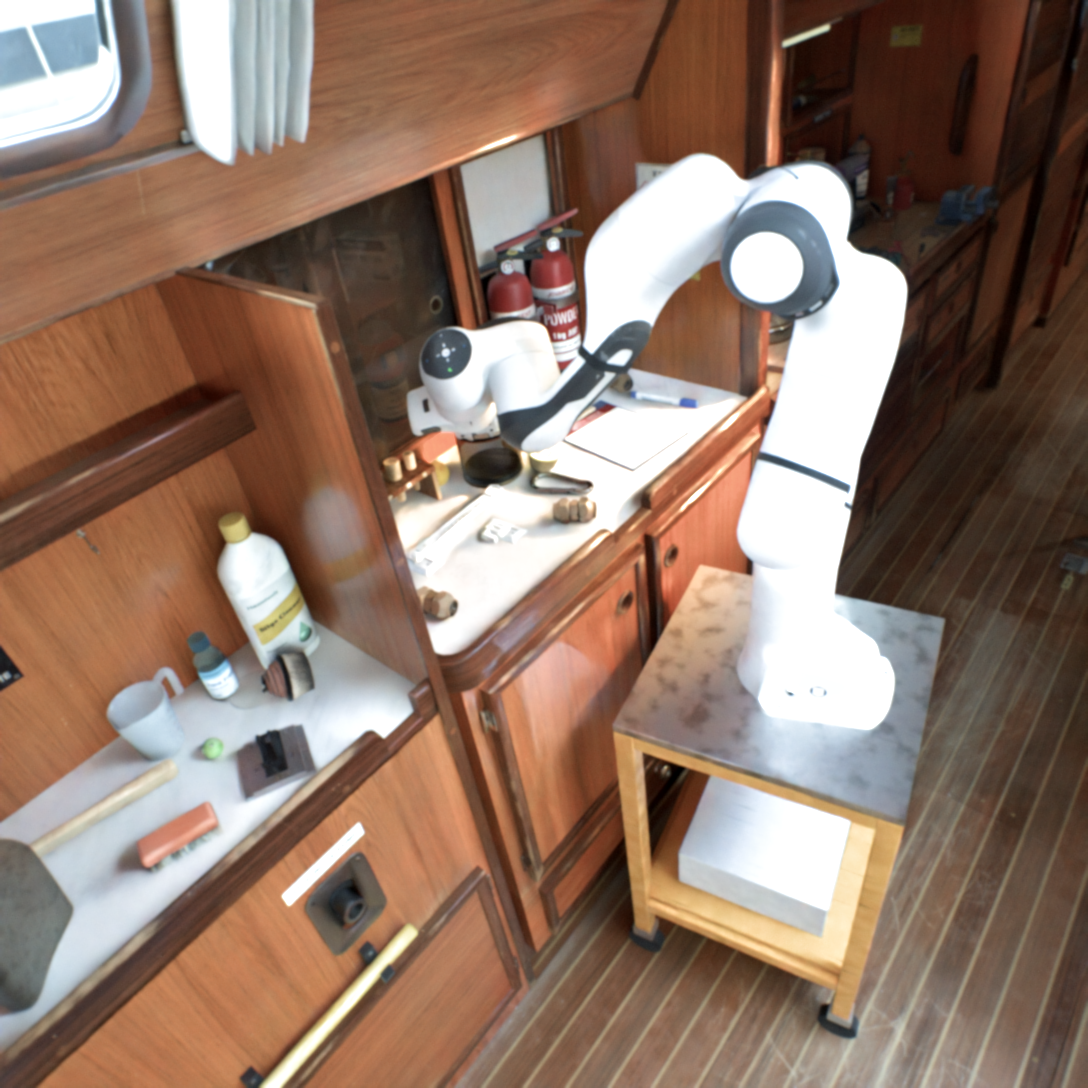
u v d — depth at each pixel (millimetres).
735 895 1416
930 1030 1426
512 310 1436
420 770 1052
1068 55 2418
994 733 1896
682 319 1525
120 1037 798
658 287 874
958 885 1624
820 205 750
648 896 1464
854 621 1266
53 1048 739
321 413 813
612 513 1279
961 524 2511
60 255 729
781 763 1078
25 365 830
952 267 2196
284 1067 984
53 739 986
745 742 1112
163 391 954
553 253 1492
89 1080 785
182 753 1021
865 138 2426
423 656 972
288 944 956
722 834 1438
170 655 1078
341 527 937
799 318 794
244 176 829
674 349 1577
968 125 2235
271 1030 983
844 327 800
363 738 952
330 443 837
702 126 1288
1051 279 3339
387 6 812
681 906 1444
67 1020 742
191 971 846
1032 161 2573
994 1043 1397
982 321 2694
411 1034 1235
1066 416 2910
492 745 1170
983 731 1905
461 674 1036
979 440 2860
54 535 799
